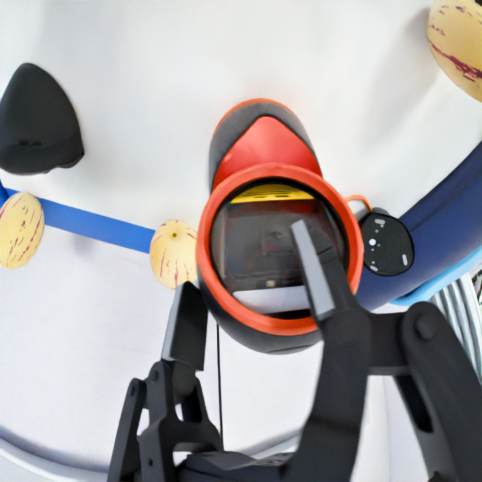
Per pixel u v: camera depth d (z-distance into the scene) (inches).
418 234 7.82
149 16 2.51
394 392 24.90
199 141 5.73
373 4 1.97
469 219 4.98
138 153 5.72
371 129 5.05
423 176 6.39
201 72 3.97
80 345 9.52
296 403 16.59
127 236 9.74
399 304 14.35
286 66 3.84
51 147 3.48
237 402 13.88
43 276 9.39
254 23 2.99
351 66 3.58
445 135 4.30
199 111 4.88
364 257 9.24
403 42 2.44
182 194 7.57
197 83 4.20
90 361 9.52
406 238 6.94
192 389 2.77
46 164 3.55
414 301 12.96
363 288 11.65
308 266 2.11
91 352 9.81
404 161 5.86
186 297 3.44
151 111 4.64
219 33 3.18
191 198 7.81
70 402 7.49
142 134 5.18
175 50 3.38
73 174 5.67
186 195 7.64
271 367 17.11
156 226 9.06
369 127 5.00
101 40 2.59
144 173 6.46
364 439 18.87
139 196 7.36
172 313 3.19
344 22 2.64
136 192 7.16
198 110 4.85
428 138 4.73
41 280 9.19
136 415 2.27
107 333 11.03
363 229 8.41
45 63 2.23
